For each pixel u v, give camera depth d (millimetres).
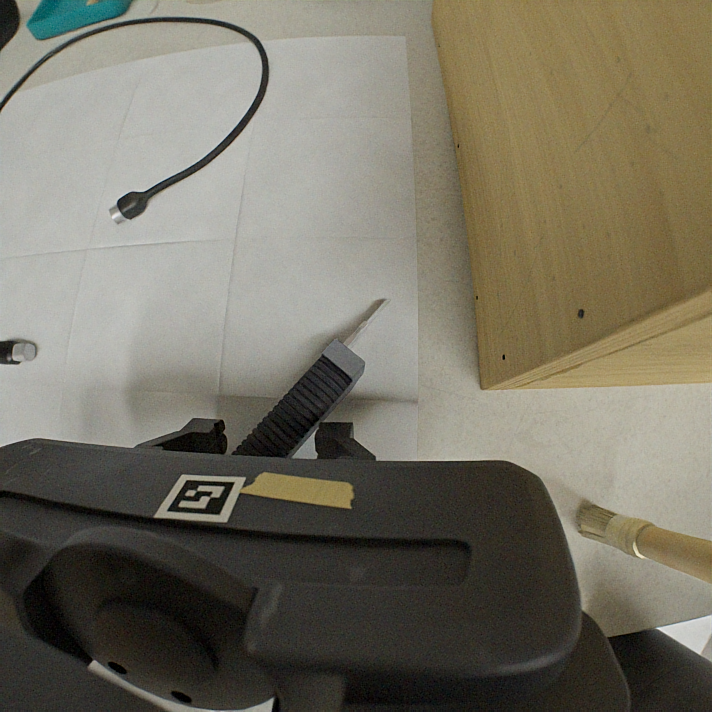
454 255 207
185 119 235
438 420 192
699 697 112
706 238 50
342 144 223
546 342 117
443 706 60
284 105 232
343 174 219
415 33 241
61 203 230
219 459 127
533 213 121
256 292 208
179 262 215
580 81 80
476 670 57
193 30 256
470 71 169
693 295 56
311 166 221
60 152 240
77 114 247
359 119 226
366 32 243
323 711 64
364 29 244
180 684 78
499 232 156
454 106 208
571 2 74
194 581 68
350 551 90
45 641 76
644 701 129
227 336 205
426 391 195
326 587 76
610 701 54
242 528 95
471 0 149
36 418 204
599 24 66
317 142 224
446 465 119
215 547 91
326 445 162
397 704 61
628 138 67
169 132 234
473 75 165
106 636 75
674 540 111
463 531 91
